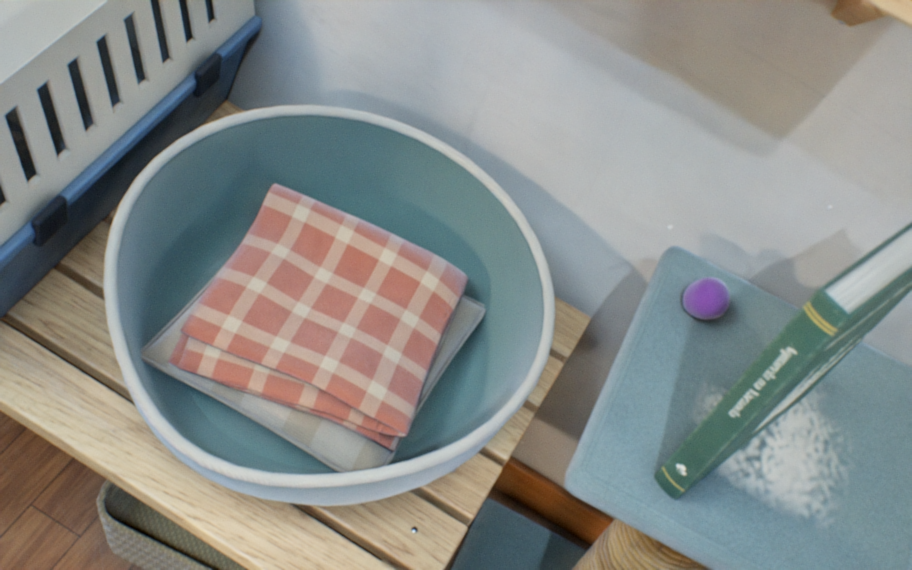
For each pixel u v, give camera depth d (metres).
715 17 0.860
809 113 0.878
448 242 1.087
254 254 0.976
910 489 0.863
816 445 0.863
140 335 0.949
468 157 1.087
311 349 0.930
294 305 0.958
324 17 1.053
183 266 1.020
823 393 0.897
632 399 0.842
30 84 0.809
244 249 0.981
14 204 0.839
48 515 1.270
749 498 0.817
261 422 0.930
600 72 0.946
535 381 0.910
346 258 0.998
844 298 0.624
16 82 0.795
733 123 0.917
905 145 0.857
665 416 0.841
